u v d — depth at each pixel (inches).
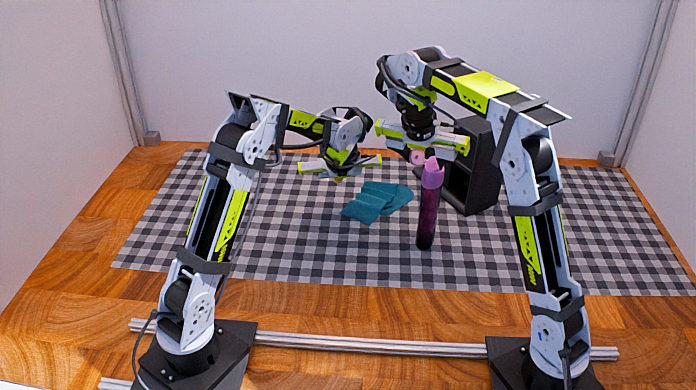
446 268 40.58
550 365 27.58
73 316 35.71
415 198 48.83
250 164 28.11
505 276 39.73
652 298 37.27
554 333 26.58
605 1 44.72
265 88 53.66
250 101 26.96
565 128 53.41
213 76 53.24
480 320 35.96
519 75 50.29
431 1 46.61
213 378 29.92
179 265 29.06
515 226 26.92
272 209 47.28
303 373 32.22
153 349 31.61
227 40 50.63
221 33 50.21
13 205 36.94
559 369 27.08
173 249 42.37
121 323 35.36
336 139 35.16
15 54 35.78
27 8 36.50
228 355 31.43
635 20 45.42
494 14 46.77
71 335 34.17
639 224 45.26
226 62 52.14
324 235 44.10
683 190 41.98
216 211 29.90
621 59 48.01
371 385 31.47
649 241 43.14
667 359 32.26
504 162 26.04
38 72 38.98
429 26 48.12
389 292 38.41
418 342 33.41
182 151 56.62
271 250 42.40
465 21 47.47
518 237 26.97
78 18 44.03
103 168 51.04
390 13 47.68
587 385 29.20
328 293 38.32
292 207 47.56
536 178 27.05
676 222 42.91
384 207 47.41
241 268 40.52
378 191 48.47
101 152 50.45
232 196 27.86
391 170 53.11
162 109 56.19
